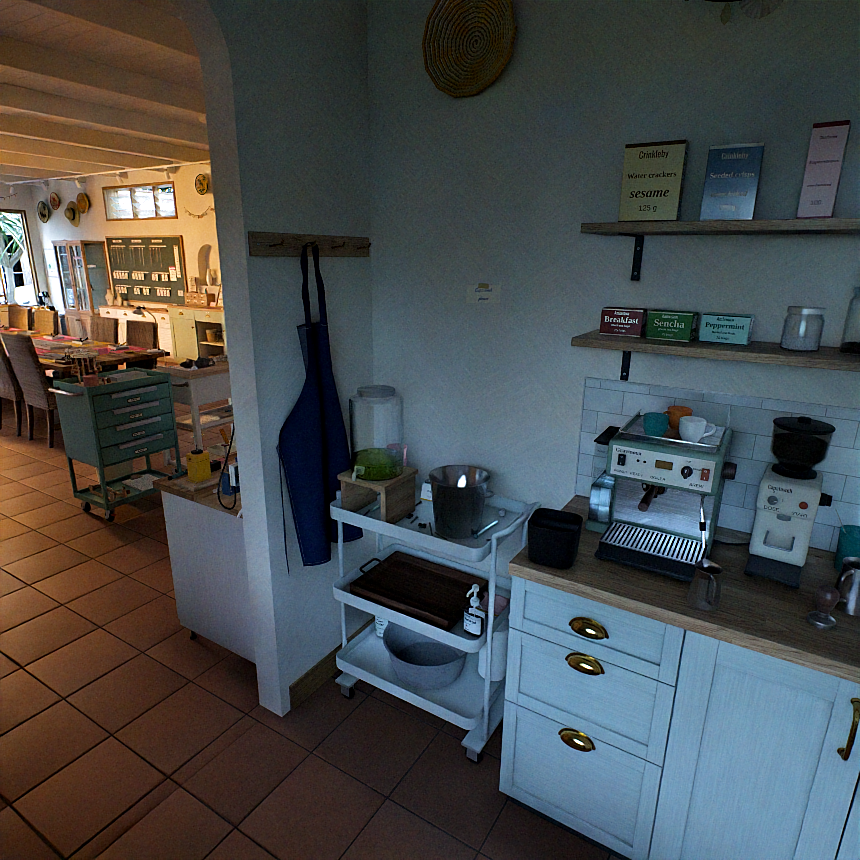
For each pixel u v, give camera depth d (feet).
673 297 5.474
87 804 6.002
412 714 7.233
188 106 15.396
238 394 6.127
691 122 5.060
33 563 10.621
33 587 9.875
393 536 6.132
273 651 6.922
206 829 5.757
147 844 5.604
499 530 6.322
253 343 5.830
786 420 4.822
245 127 5.338
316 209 6.264
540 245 6.026
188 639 8.585
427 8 6.053
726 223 4.428
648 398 5.795
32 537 11.584
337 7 6.049
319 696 7.508
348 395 7.245
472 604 6.146
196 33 5.123
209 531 7.572
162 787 6.203
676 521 5.079
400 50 6.323
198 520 7.645
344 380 7.132
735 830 4.605
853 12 4.347
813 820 4.232
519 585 5.101
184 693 7.532
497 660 6.890
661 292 5.519
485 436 6.933
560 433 6.414
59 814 5.892
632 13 5.097
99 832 5.722
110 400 11.657
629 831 5.145
